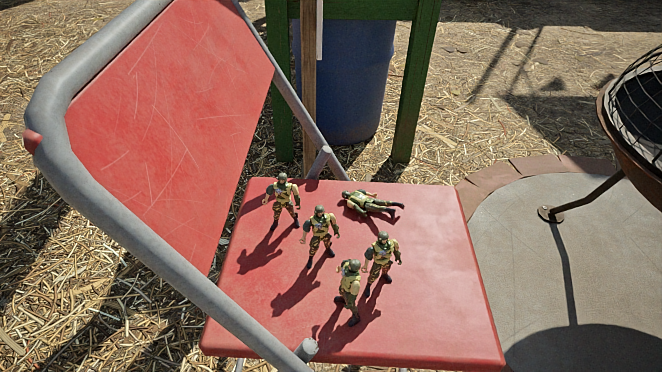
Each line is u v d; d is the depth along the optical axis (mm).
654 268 1139
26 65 1992
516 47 2278
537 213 1293
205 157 389
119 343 951
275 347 386
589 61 2161
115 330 975
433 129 1647
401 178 1415
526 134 1634
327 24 1237
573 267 1137
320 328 505
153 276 1092
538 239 1211
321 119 1479
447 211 660
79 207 261
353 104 1422
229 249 602
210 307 334
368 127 1529
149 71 357
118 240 281
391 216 615
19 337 957
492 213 1289
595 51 2260
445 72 2030
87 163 270
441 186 706
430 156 1513
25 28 2336
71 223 1228
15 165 1425
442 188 702
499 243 1197
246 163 1459
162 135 345
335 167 742
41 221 1231
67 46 2166
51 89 261
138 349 942
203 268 337
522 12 2711
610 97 874
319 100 1430
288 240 610
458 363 480
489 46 2281
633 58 2201
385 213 655
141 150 317
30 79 1888
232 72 495
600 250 1184
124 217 278
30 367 906
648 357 947
